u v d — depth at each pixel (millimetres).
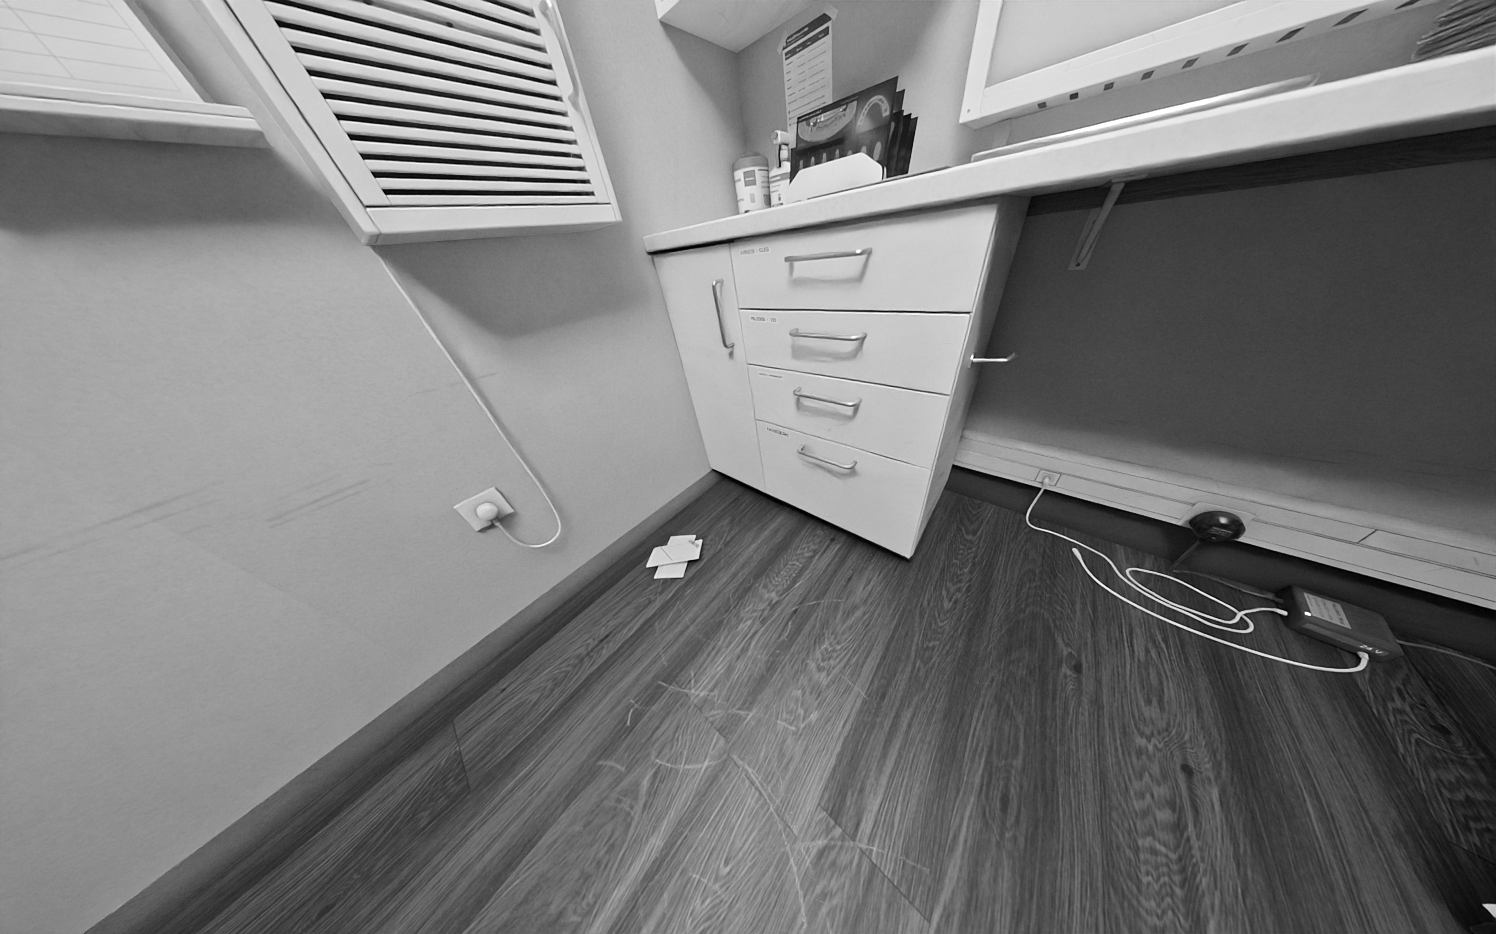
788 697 700
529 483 800
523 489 794
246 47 335
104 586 428
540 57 504
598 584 1008
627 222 805
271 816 612
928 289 504
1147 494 783
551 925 491
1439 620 627
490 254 628
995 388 918
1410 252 480
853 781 582
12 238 339
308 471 532
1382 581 647
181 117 351
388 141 455
